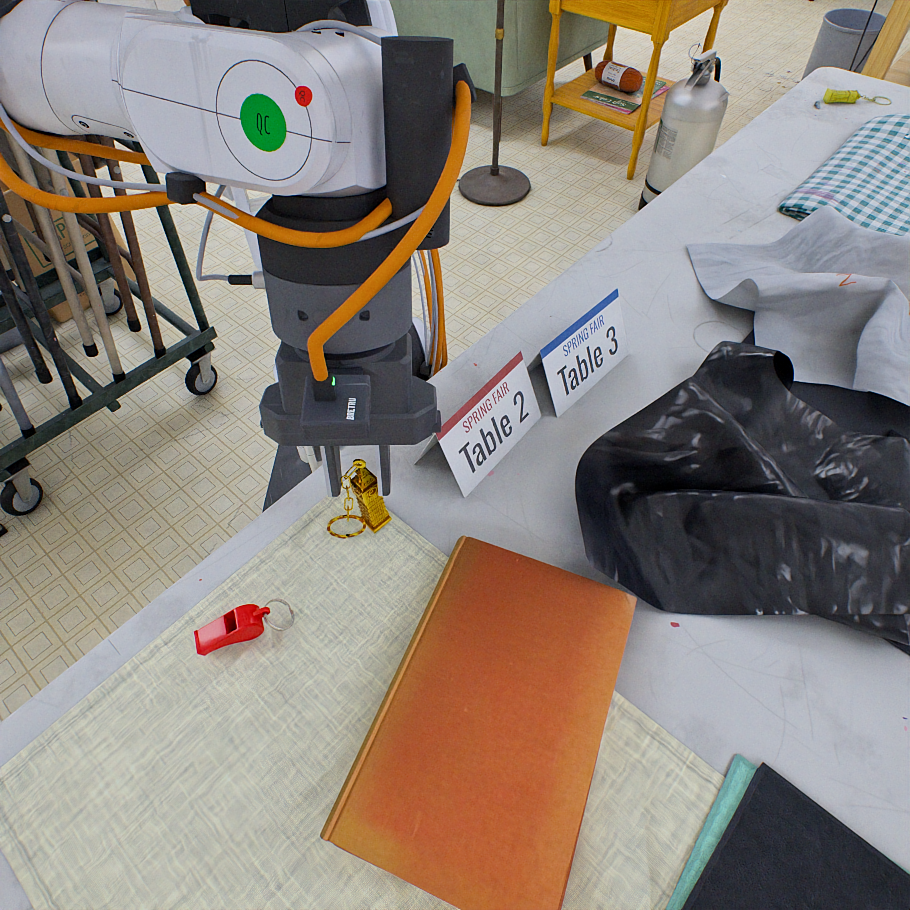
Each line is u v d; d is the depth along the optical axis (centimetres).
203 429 155.2
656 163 192.8
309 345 30.2
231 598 48.6
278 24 43.7
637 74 217.0
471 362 64.2
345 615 47.6
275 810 39.7
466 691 41.4
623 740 41.9
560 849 36.0
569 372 58.8
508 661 42.6
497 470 55.8
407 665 42.7
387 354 39.0
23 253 113.3
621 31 307.4
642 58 287.3
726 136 241.4
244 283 38.0
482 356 64.7
